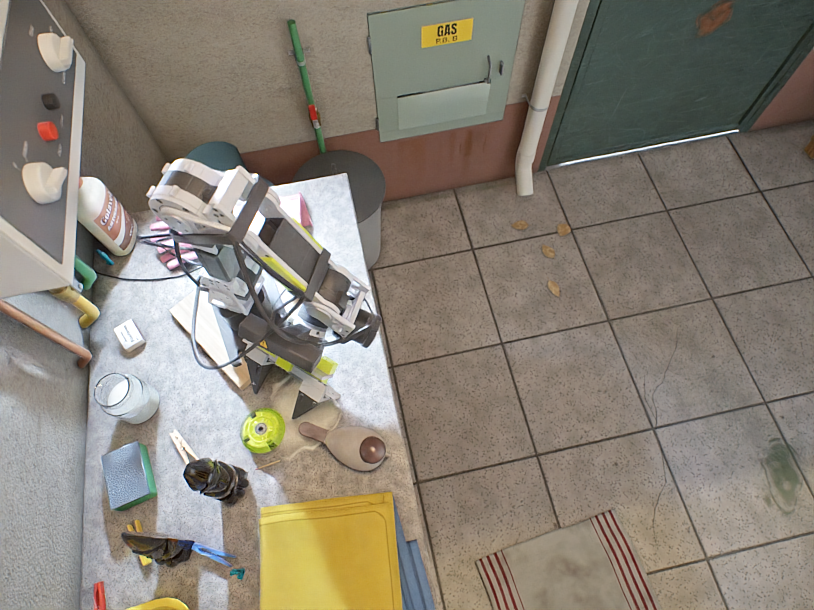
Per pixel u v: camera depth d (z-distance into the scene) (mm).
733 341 1913
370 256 1982
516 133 1994
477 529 1668
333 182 1182
